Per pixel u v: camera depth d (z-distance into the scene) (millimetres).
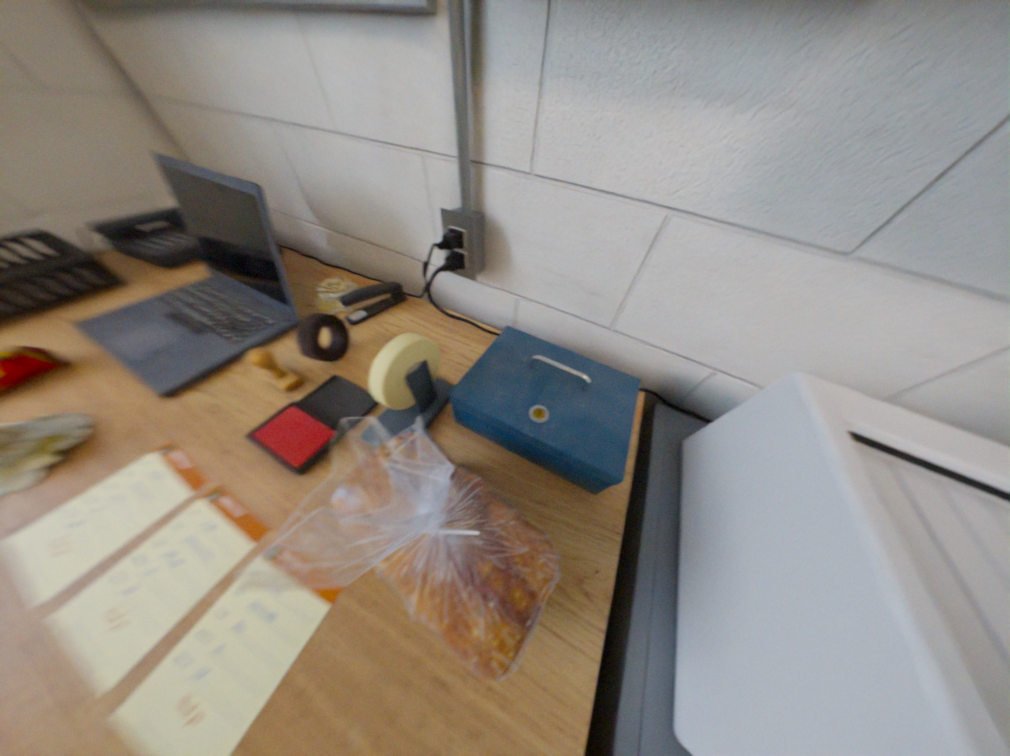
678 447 420
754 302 319
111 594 223
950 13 153
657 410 469
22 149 491
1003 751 98
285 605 233
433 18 268
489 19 250
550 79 262
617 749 209
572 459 288
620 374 379
